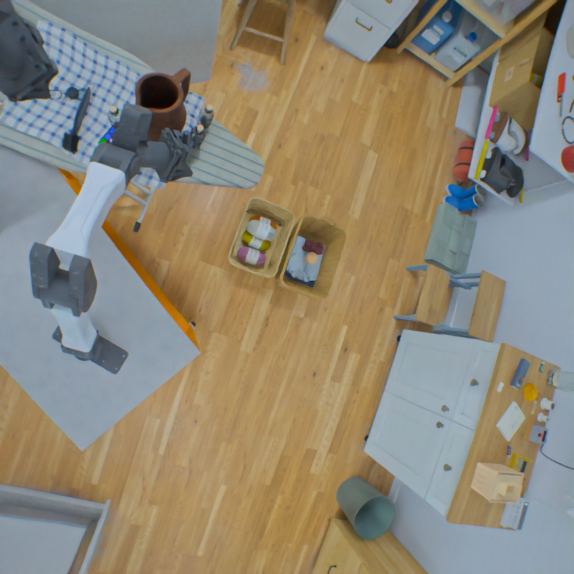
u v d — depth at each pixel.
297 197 1.921
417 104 2.174
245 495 1.837
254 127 1.845
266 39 1.861
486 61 2.303
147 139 0.871
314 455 1.958
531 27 1.758
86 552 1.301
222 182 0.934
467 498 1.242
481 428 1.256
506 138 1.857
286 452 1.907
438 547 1.645
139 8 1.128
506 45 1.909
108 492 1.623
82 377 0.866
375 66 2.079
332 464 1.993
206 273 1.776
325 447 1.978
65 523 1.428
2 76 0.470
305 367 1.938
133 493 1.660
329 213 1.978
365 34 1.806
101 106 0.833
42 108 0.791
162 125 0.767
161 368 0.929
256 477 1.856
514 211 1.955
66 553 1.287
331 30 1.853
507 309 1.798
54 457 1.548
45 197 0.835
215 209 1.787
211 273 1.784
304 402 1.938
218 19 1.322
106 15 1.106
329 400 1.983
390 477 2.117
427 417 1.573
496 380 1.275
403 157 2.134
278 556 1.895
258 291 1.858
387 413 1.871
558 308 1.515
